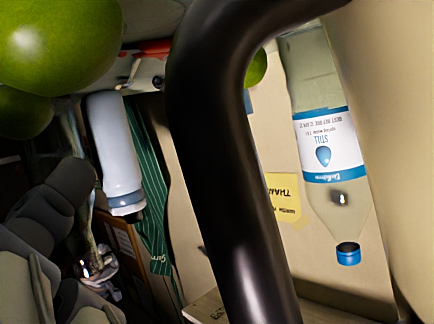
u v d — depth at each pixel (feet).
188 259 3.022
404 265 0.330
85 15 0.353
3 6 0.310
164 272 3.186
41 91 0.395
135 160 1.584
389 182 0.312
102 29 0.379
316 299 1.822
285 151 1.719
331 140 1.005
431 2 0.194
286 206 1.818
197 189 0.249
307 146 1.073
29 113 0.868
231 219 0.244
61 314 0.198
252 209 0.247
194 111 0.233
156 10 0.678
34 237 0.297
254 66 1.065
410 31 0.217
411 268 0.315
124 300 5.778
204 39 0.225
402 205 0.299
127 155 1.530
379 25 0.243
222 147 0.236
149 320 4.824
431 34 0.203
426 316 0.310
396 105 0.260
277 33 0.256
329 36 0.348
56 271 0.202
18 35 0.321
